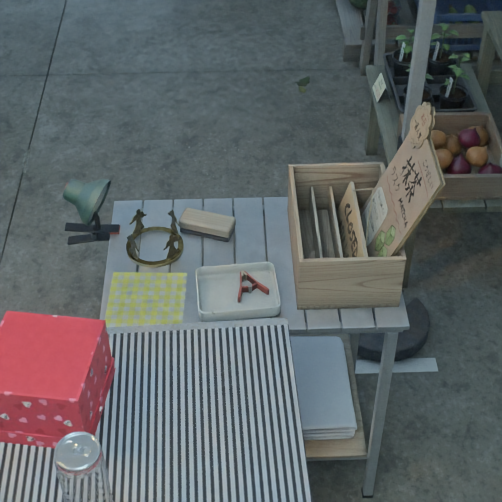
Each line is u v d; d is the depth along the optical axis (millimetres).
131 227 1925
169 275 1814
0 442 1415
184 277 1810
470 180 2402
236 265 1798
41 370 1362
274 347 1561
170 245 1815
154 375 1515
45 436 1388
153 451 1402
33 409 1347
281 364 1532
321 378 2139
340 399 2090
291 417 1450
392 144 2636
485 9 3819
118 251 1869
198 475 1370
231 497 1342
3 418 1374
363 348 2426
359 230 1756
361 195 1931
